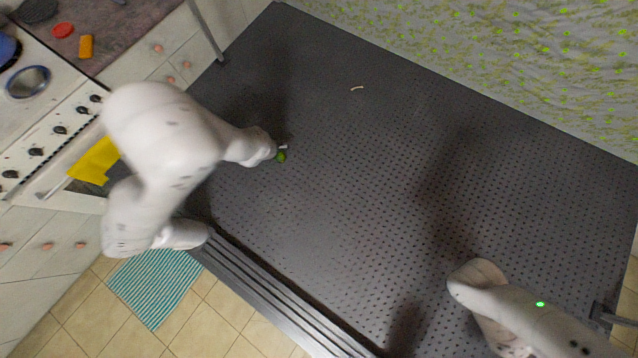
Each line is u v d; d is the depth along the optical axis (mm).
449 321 716
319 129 943
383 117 950
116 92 199
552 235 784
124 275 1473
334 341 696
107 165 1061
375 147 909
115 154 1058
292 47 1086
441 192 844
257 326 1366
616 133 803
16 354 1363
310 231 816
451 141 906
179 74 1241
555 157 871
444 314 722
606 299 720
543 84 808
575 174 848
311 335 688
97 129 989
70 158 963
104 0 993
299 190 864
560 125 892
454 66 941
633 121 746
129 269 1484
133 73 1036
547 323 286
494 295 362
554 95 816
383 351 697
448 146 900
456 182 853
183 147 208
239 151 401
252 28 1131
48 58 893
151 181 214
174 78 1217
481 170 865
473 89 976
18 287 1138
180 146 207
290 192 863
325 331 684
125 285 1454
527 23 696
